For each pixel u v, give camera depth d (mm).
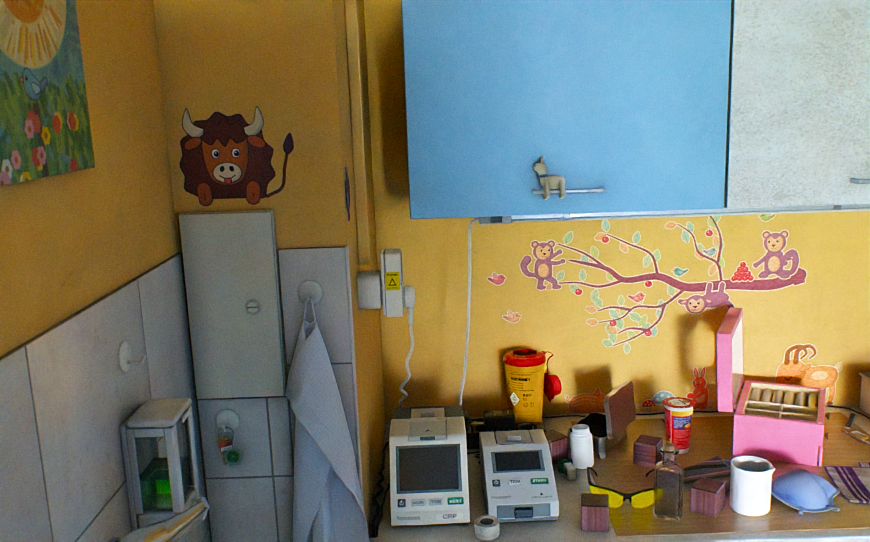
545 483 1607
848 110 1579
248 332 1429
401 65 1935
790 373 2098
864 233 2030
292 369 1437
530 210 1611
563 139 1584
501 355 2082
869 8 1541
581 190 1572
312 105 1370
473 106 1569
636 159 1593
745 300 2061
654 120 1579
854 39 1552
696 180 1603
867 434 1933
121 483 1119
